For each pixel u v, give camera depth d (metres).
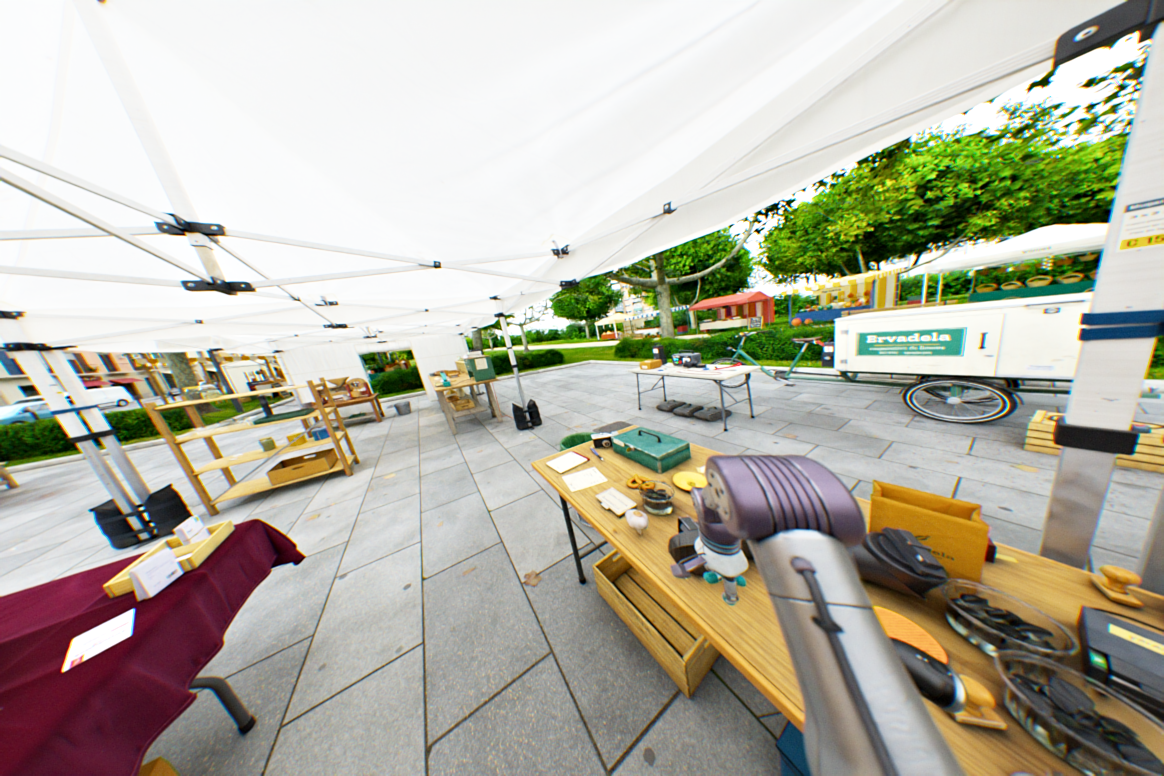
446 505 1.804
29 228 1.153
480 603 1.086
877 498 0.493
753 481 0.208
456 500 1.850
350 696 0.836
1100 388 0.411
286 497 2.194
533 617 1.006
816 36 0.538
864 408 2.570
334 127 0.969
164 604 0.612
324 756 0.714
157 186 1.146
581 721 0.721
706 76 0.628
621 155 0.860
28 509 2.592
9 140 0.893
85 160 1.015
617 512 0.720
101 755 0.440
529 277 1.458
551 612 1.016
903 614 0.420
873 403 2.666
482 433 3.208
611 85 0.672
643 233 1.109
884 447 1.860
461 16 0.585
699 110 0.694
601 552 1.267
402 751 0.706
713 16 0.525
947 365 1.986
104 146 0.999
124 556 1.677
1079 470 0.445
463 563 1.299
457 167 1.036
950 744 0.295
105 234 0.793
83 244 1.272
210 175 1.174
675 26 0.547
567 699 0.768
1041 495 1.287
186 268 0.763
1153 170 0.346
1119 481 1.312
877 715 0.139
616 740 0.680
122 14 0.796
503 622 1.001
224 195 1.252
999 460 1.577
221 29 0.741
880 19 0.509
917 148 11.694
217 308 1.902
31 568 1.670
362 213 1.521
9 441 4.338
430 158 1.020
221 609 0.718
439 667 0.884
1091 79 4.010
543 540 1.385
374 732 0.748
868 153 0.561
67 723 0.425
